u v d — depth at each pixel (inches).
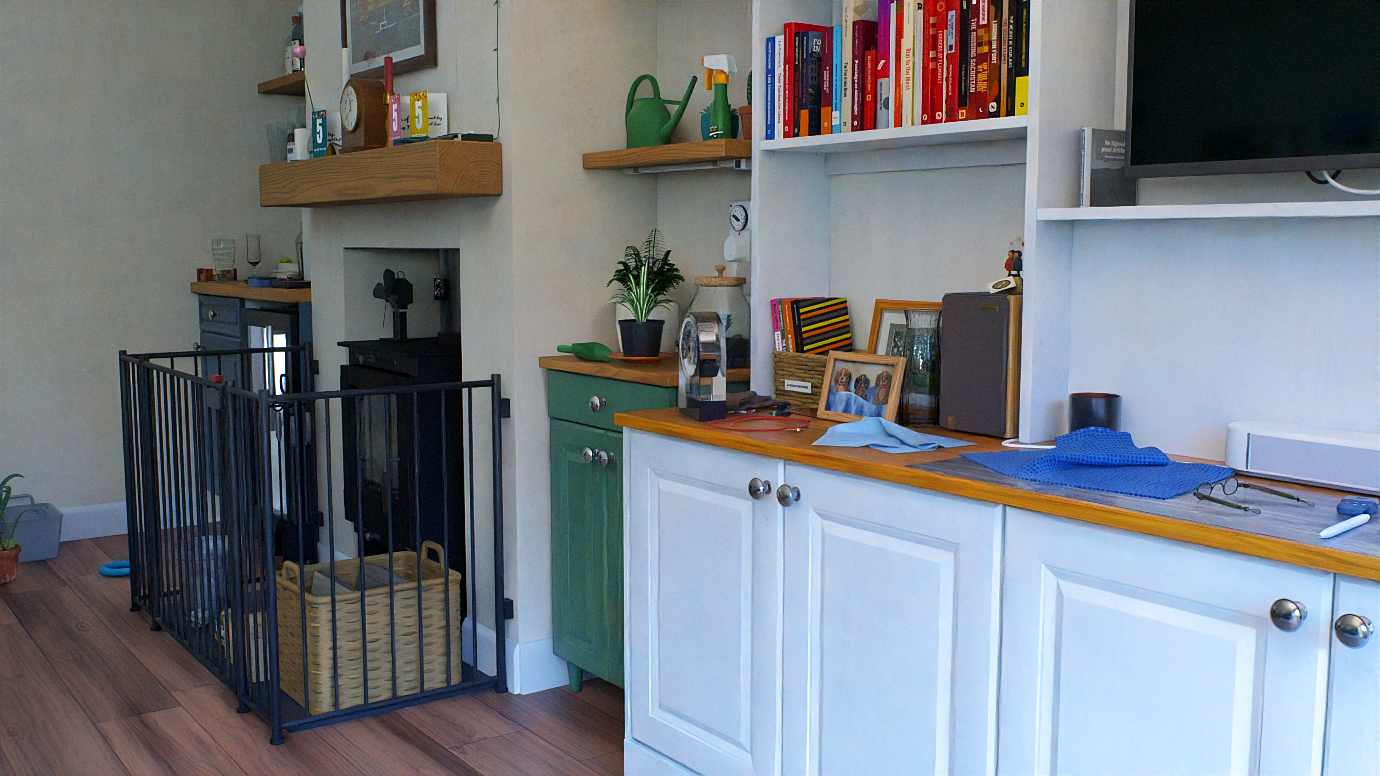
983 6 81.44
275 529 166.52
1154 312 76.58
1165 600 59.48
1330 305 67.94
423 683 114.99
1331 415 68.29
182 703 116.55
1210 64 72.06
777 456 80.11
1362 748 52.20
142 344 184.60
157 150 183.43
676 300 122.48
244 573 111.33
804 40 95.23
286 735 109.08
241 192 191.07
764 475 82.32
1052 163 79.11
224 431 112.82
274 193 145.92
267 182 147.61
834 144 93.59
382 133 130.37
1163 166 74.84
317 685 111.21
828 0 102.31
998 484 66.63
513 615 119.48
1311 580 53.53
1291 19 68.10
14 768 101.73
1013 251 84.57
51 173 175.42
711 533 87.36
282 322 159.08
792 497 78.80
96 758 103.88
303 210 165.73
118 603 148.97
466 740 108.15
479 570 124.66
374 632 113.33
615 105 120.15
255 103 191.10
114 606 147.73
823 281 104.65
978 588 68.42
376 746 106.78
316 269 154.64
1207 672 57.77
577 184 118.47
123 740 107.72
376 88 130.24
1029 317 79.52
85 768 101.87
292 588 113.78
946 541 70.19
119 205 181.05
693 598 89.54
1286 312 69.94
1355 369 67.09
